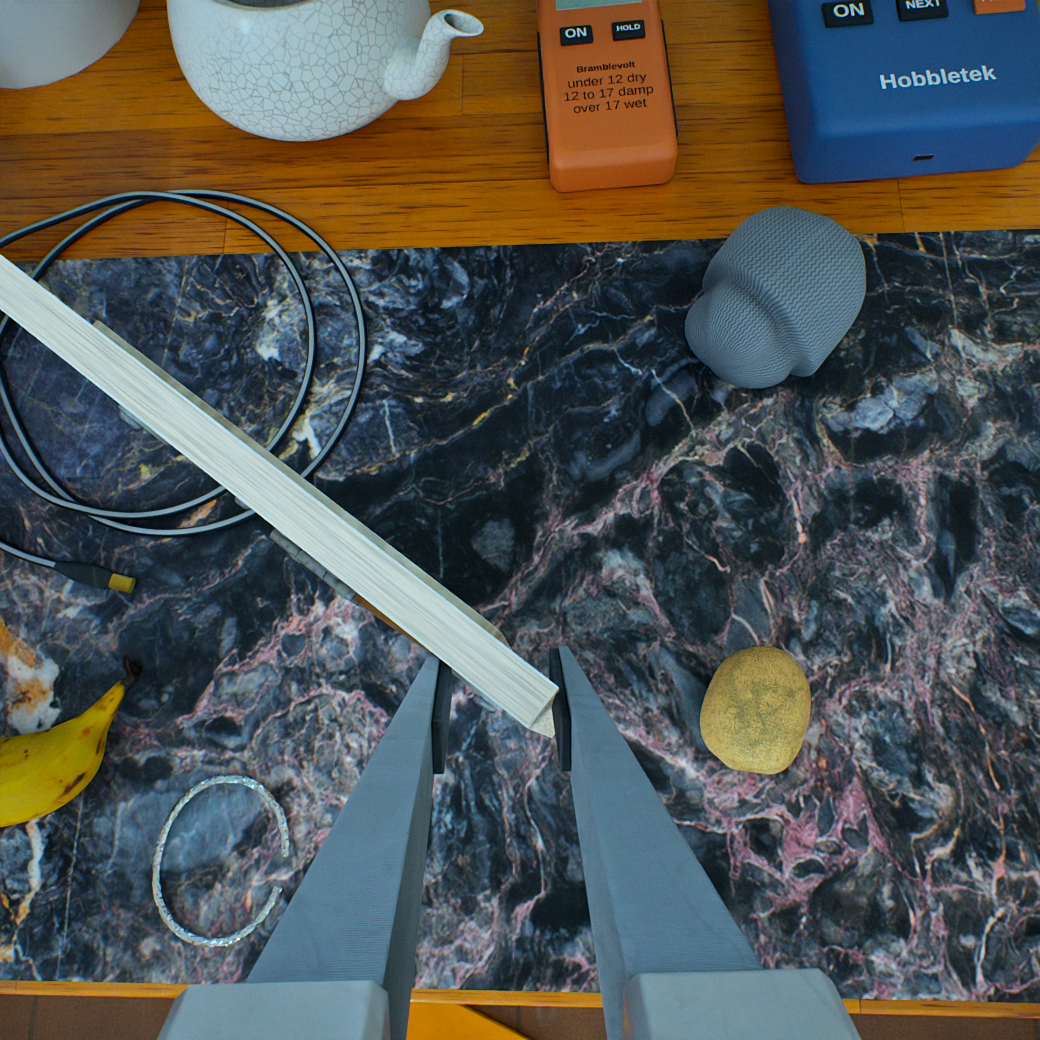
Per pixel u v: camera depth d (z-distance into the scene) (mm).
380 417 415
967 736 360
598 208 437
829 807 356
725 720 328
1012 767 356
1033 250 415
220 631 392
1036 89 387
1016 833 349
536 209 440
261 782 374
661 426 404
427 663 175
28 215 459
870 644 372
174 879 366
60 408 427
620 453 402
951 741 360
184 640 392
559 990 345
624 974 91
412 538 398
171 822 368
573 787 151
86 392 428
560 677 170
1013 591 374
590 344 417
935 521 384
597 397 410
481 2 476
